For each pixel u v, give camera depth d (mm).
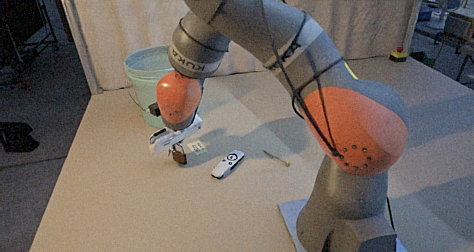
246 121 1378
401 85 1603
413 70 1751
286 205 946
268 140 1252
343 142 565
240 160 1141
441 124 1291
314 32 590
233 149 1213
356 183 704
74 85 3831
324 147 606
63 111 3286
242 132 1307
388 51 1942
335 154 576
